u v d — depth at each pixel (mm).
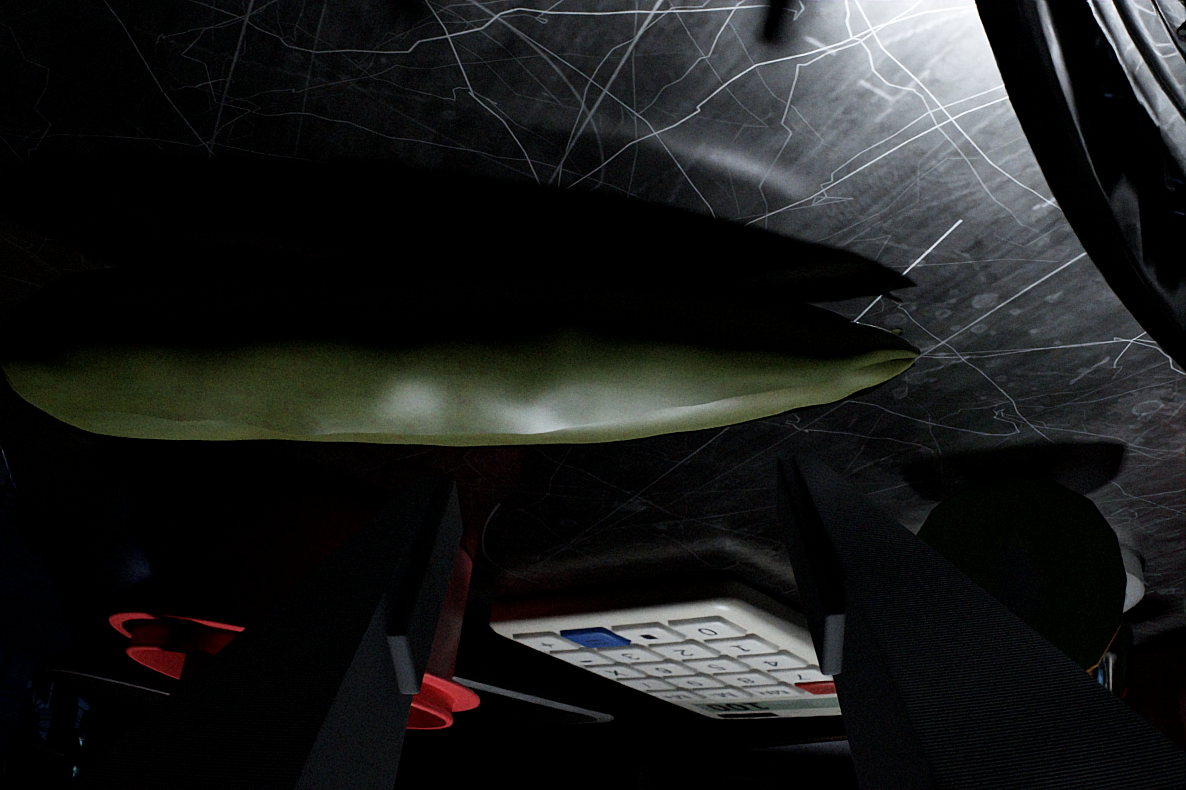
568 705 492
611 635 365
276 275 158
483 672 476
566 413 156
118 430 163
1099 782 56
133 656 305
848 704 88
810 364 156
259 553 284
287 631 83
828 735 488
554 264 160
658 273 164
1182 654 348
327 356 151
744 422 169
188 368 153
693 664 385
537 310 151
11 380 164
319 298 152
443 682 294
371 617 85
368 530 104
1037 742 61
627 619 348
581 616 358
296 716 70
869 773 79
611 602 351
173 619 269
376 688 84
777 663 367
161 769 64
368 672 82
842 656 90
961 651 73
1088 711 63
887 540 93
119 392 155
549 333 151
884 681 73
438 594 104
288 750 66
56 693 8301
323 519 293
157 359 152
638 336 152
